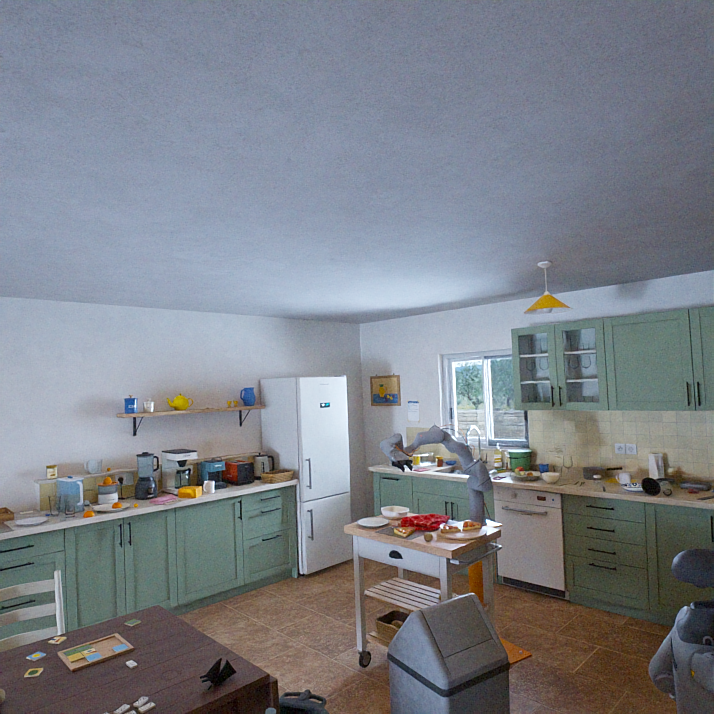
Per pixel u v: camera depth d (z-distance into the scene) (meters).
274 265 3.236
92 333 4.281
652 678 1.396
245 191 2.005
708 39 1.154
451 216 2.405
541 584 4.144
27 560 3.343
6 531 3.240
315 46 1.155
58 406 4.064
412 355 5.883
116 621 2.281
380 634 3.272
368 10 1.046
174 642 2.076
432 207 2.272
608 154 1.774
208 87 1.297
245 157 1.708
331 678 3.122
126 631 2.182
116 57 1.156
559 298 4.692
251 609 4.171
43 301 4.036
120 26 1.056
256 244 2.750
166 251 2.809
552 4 1.040
